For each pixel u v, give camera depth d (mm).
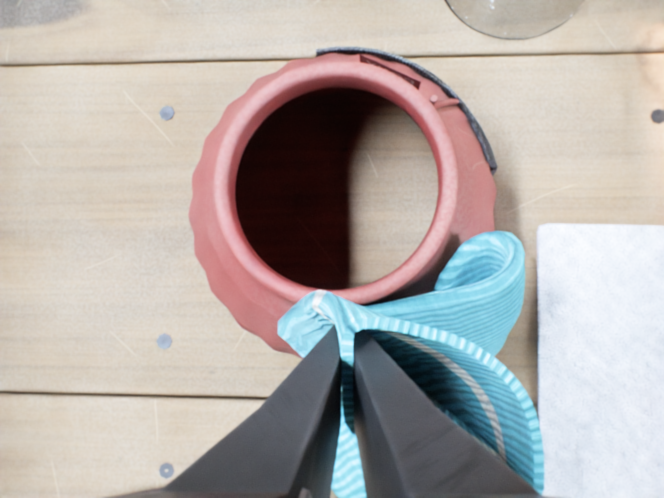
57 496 261
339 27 271
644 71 259
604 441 244
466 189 190
